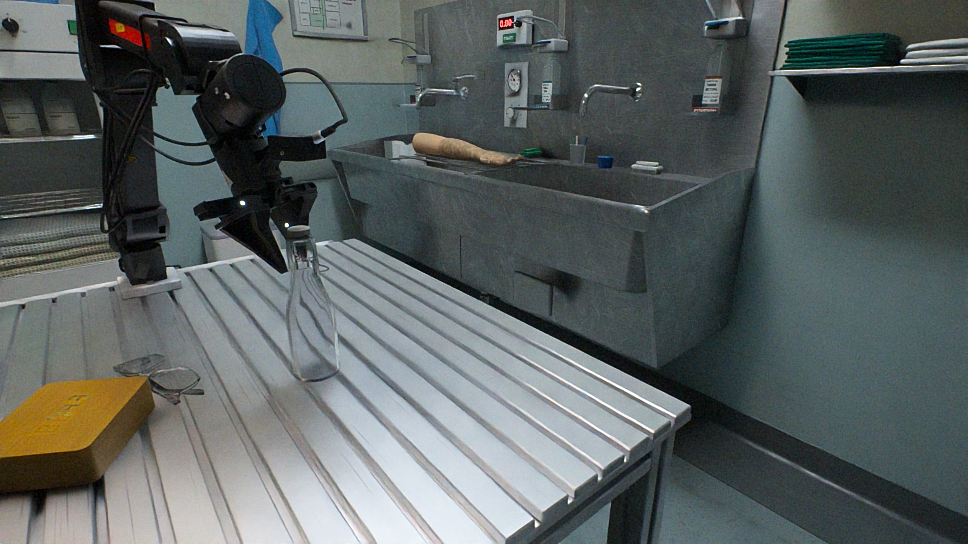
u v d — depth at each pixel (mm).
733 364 1705
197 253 2444
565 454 467
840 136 1327
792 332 1532
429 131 2797
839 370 1453
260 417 523
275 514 402
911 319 1295
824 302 1445
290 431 520
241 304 815
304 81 2559
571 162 1940
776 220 1497
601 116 1883
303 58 2527
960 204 1174
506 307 2620
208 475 460
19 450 421
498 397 561
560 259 1518
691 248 1369
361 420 518
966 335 1217
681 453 1669
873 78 1248
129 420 490
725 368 1731
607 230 1336
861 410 1431
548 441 485
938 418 1296
